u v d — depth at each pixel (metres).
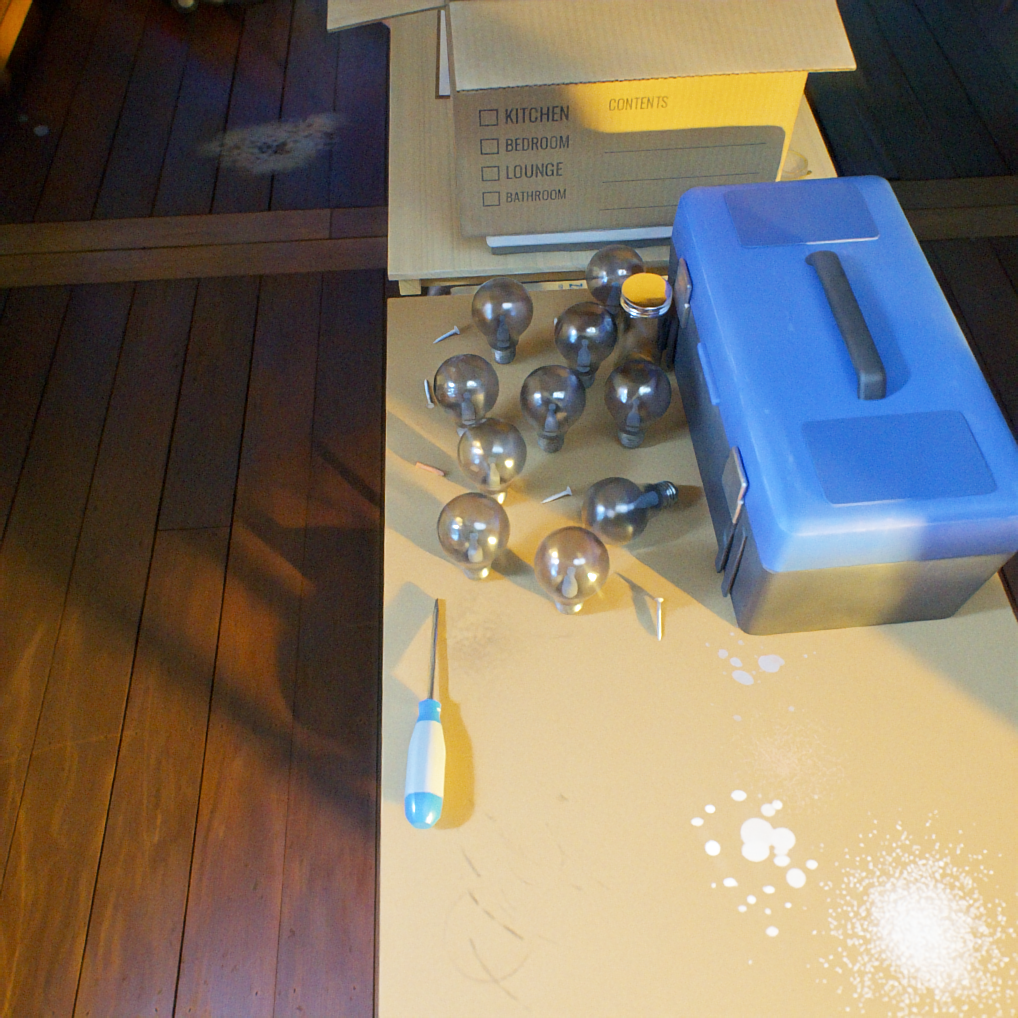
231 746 1.552
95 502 1.824
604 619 0.851
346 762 1.536
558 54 0.822
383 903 0.718
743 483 0.754
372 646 1.651
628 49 0.825
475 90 0.808
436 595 0.866
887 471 0.717
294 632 1.667
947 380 0.770
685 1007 0.678
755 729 0.793
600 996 0.682
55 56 2.677
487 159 0.987
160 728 1.570
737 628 0.845
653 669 0.824
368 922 1.401
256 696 1.601
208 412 1.949
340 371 2.009
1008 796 0.761
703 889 0.722
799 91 0.954
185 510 1.814
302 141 2.452
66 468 1.870
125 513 1.809
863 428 0.740
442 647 0.836
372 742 1.554
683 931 0.706
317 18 2.779
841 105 2.515
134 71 2.633
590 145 0.984
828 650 0.833
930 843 0.740
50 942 1.388
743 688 0.813
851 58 0.824
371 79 2.604
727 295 0.825
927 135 2.450
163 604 1.699
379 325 2.083
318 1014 1.334
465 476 0.940
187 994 1.349
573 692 0.812
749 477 0.756
